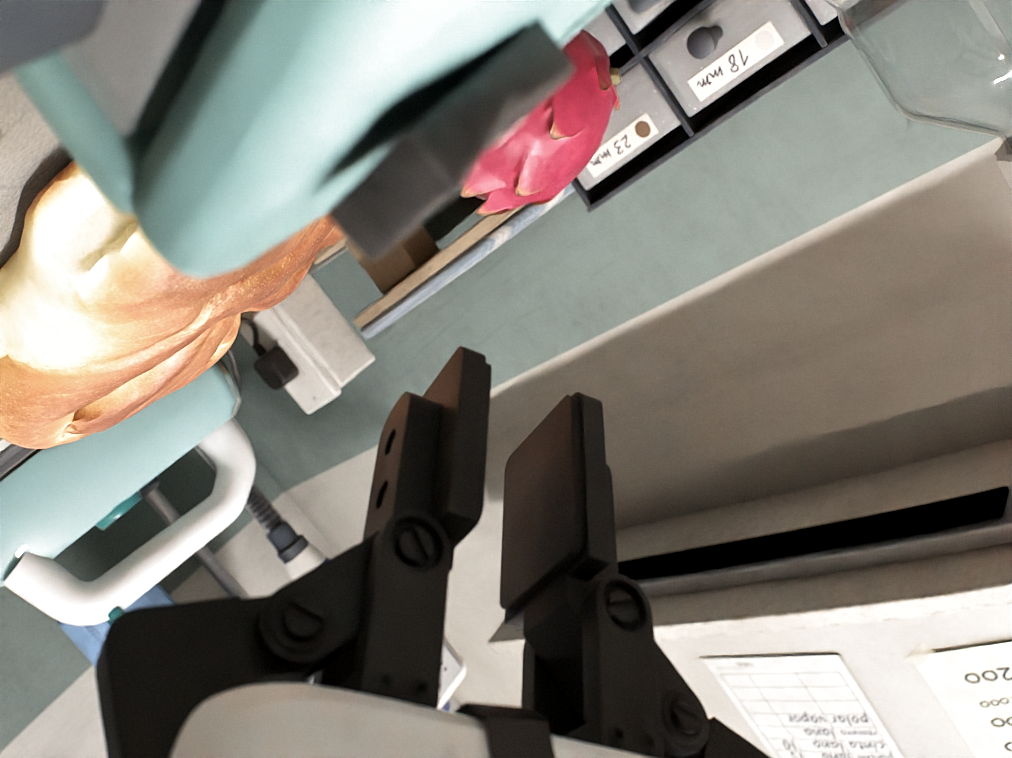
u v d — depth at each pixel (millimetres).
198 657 118
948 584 567
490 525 1160
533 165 430
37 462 610
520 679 1364
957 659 813
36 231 183
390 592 130
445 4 56
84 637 1063
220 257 87
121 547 1292
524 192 440
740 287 725
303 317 850
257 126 68
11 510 599
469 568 1258
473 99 73
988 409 657
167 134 77
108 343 209
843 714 957
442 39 61
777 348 738
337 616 129
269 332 859
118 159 86
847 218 638
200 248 85
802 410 760
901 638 845
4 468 596
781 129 629
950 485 659
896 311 657
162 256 89
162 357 223
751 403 788
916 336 659
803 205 652
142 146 86
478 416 157
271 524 908
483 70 75
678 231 728
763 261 699
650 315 796
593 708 138
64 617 618
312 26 59
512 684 1390
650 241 750
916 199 601
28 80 85
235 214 79
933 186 589
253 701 105
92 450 632
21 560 602
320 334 856
